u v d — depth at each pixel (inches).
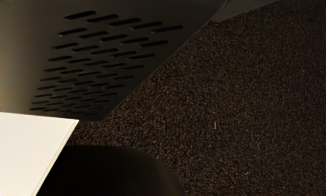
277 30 67.72
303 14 72.83
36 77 3.68
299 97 64.56
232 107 57.33
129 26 2.79
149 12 2.61
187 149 51.59
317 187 59.79
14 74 3.60
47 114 4.81
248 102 59.05
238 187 53.18
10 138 11.98
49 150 12.42
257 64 62.61
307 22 72.56
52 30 2.83
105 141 46.88
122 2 2.50
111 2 2.50
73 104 4.48
